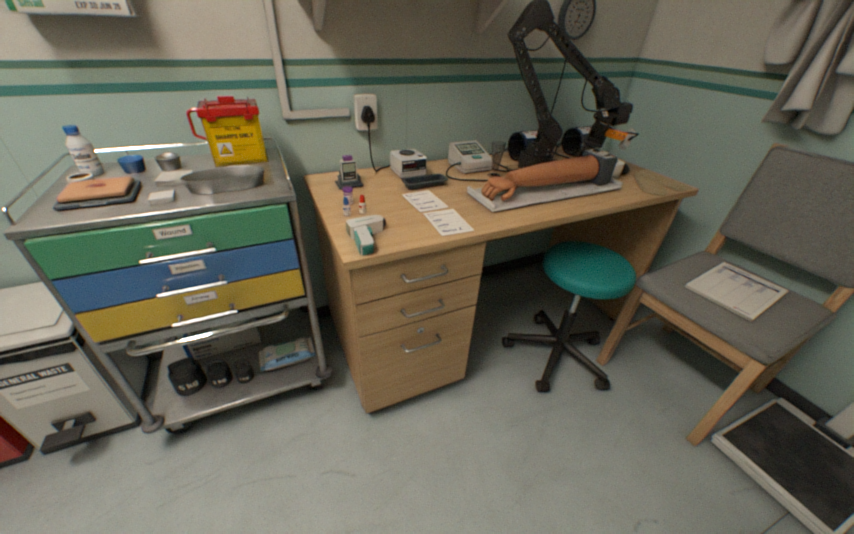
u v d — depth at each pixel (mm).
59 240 755
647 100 1723
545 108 1306
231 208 876
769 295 1233
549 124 1339
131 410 1263
